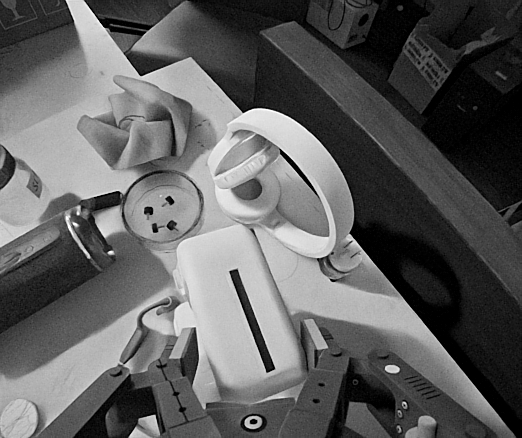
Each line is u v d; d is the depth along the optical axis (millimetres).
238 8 1073
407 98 1591
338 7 1597
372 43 1816
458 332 423
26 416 265
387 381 106
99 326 317
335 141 471
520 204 1197
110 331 316
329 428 76
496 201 1349
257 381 141
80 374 294
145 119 404
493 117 1614
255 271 168
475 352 409
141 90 387
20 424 261
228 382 139
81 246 283
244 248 174
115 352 307
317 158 239
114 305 329
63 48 543
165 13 1811
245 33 1000
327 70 451
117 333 316
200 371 176
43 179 392
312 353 137
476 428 74
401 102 1589
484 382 418
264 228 378
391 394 116
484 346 388
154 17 1786
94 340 311
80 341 309
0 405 273
